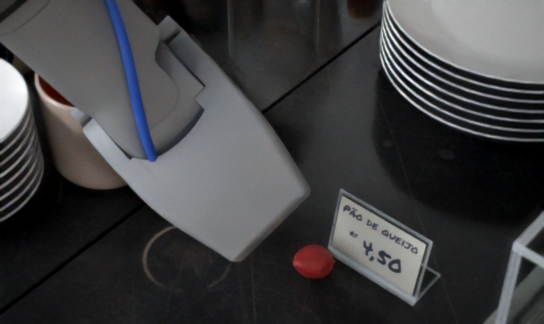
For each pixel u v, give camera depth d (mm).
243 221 593
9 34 550
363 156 767
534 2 795
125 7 573
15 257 701
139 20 580
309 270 668
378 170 757
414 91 775
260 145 587
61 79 570
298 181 593
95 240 713
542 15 784
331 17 886
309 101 811
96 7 556
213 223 591
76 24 551
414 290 680
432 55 752
